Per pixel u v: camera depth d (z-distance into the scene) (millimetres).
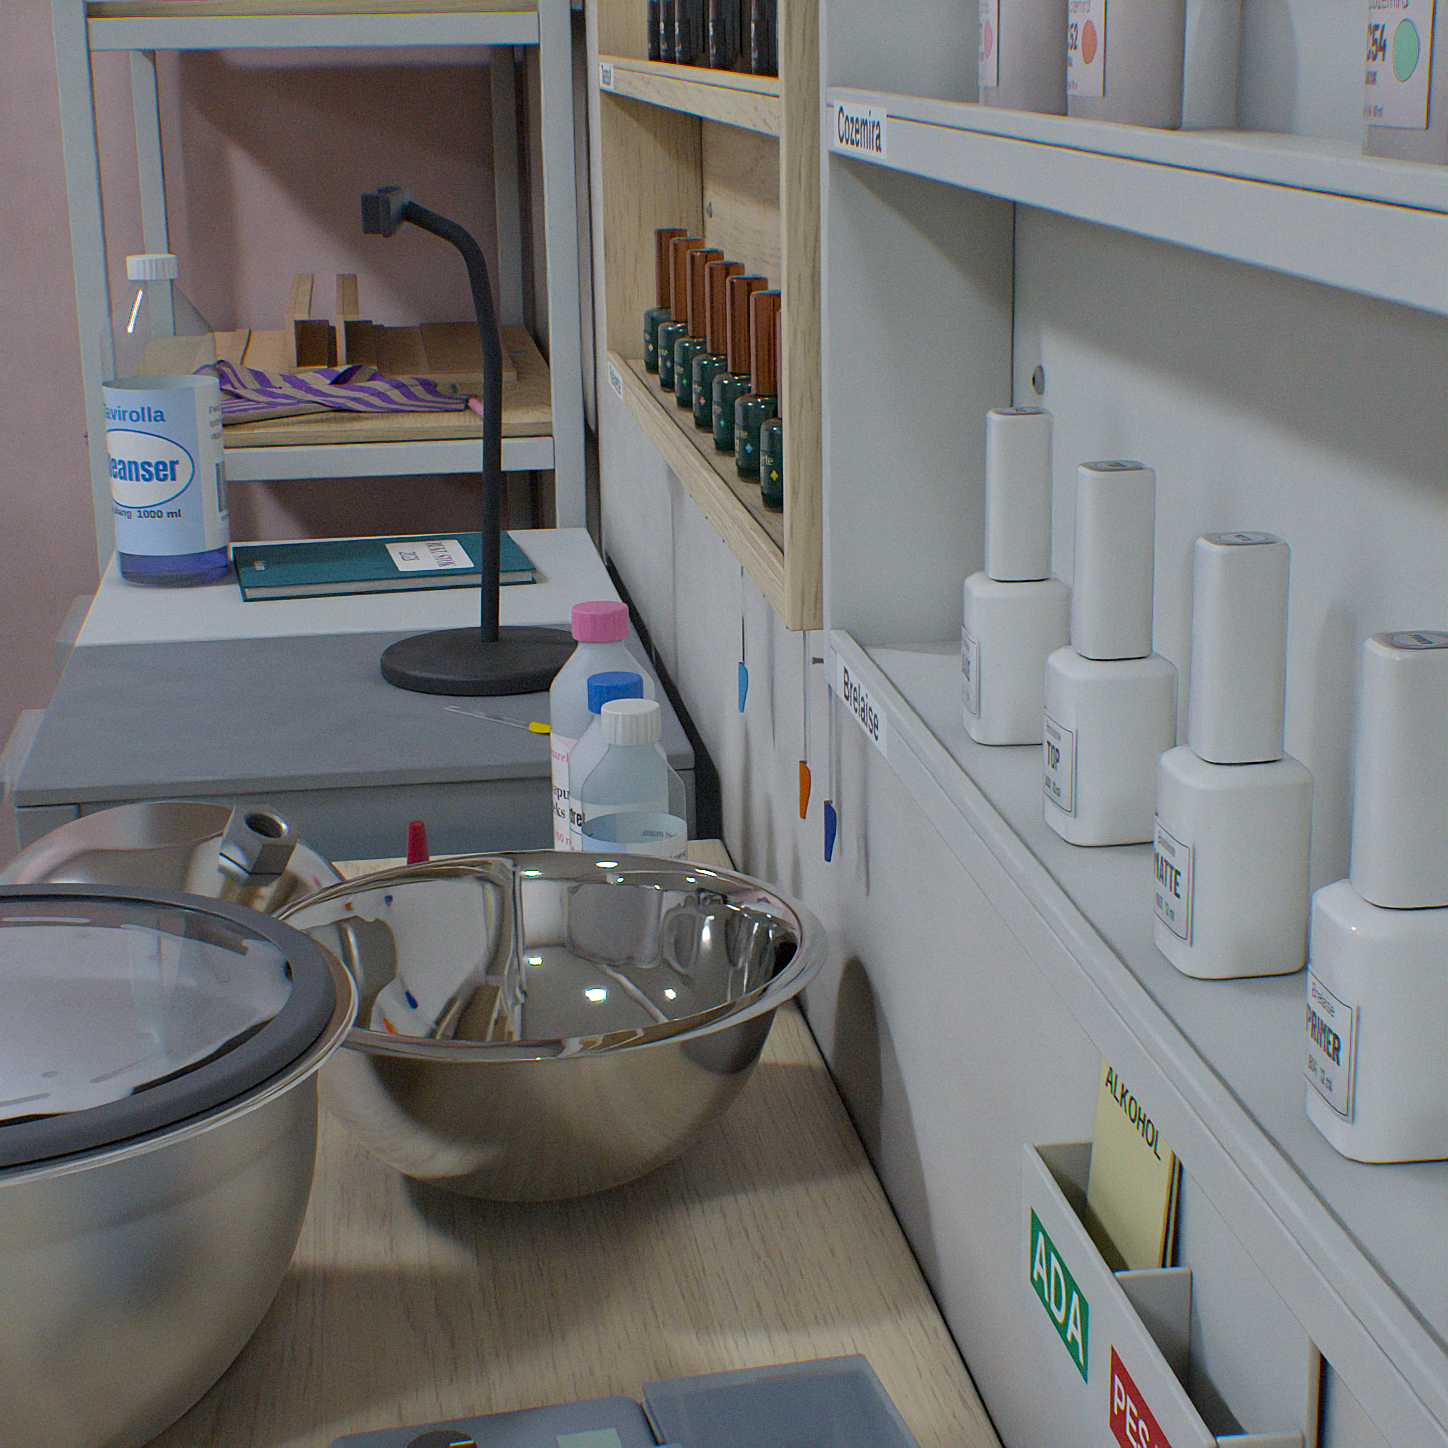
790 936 1066
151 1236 798
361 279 2892
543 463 2168
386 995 1128
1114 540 551
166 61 2805
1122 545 552
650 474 1791
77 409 2886
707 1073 997
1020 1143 823
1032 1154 698
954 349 731
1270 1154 401
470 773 1479
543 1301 962
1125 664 557
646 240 1366
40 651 2949
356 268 2888
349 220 2874
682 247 1240
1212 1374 622
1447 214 313
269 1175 839
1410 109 369
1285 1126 423
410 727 1552
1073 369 673
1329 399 497
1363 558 484
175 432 1914
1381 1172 406
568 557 2032
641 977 1146
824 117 712
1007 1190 845
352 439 2165
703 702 1566
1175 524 595
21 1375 790
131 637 1793
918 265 724
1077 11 530
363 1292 971
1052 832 575
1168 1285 633
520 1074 960
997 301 729
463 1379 908
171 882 1155
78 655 1744
